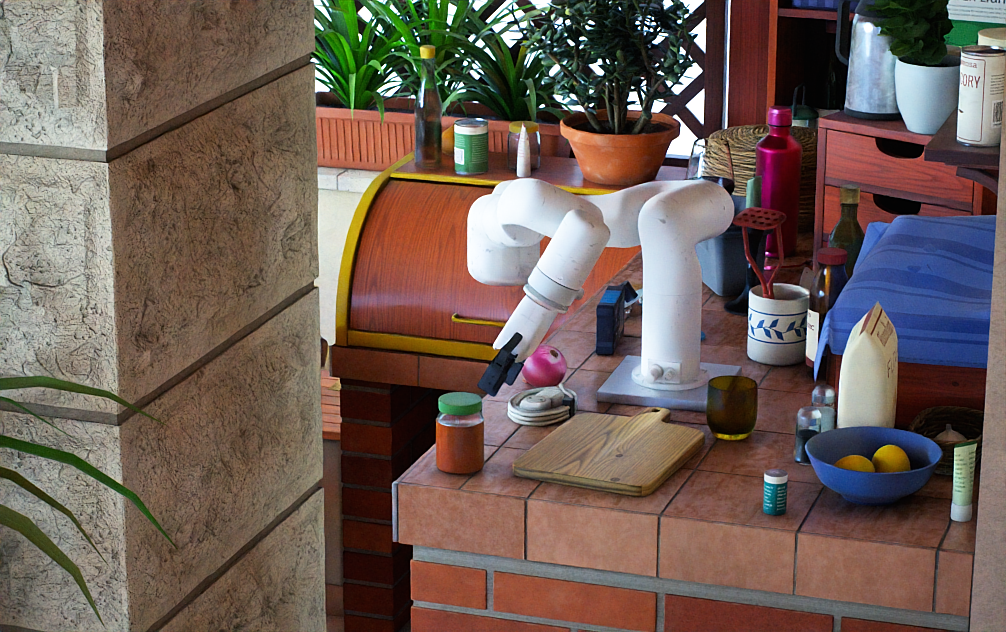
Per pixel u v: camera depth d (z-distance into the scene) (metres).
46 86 2.120
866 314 3.872
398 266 5.394
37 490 2.083
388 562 5.572
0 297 2.179
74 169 2.137
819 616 3.622
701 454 3.894
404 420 5.549
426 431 5.694
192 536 2.339
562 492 3.739
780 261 4.227
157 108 2.203
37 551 2.255
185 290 2.286
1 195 2.167
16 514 2.055
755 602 3.651
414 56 5.835
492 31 5.982
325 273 6.017
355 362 5.436
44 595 2.257
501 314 5.317
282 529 2.570
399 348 5.396
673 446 3.875
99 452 2.208
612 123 5.527
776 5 5.421
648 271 4.104
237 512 2.435
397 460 5.535
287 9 2.430
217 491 2.383
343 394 5.490
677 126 5.474
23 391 2.217
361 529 5.569
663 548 3.663
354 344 5.427
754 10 5.707
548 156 5.725
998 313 3.409
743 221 4.213
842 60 4.659
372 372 5.429
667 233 4.054
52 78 2.120
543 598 3.754
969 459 3.614
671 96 5.889
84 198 2.142
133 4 2.126
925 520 3.637
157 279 2.230
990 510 3.490
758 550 3.617
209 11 2.269
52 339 2.175
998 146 4.026
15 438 2.233
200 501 2.335
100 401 2.194
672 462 3.809
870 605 3.596
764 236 4.662
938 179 4.472
